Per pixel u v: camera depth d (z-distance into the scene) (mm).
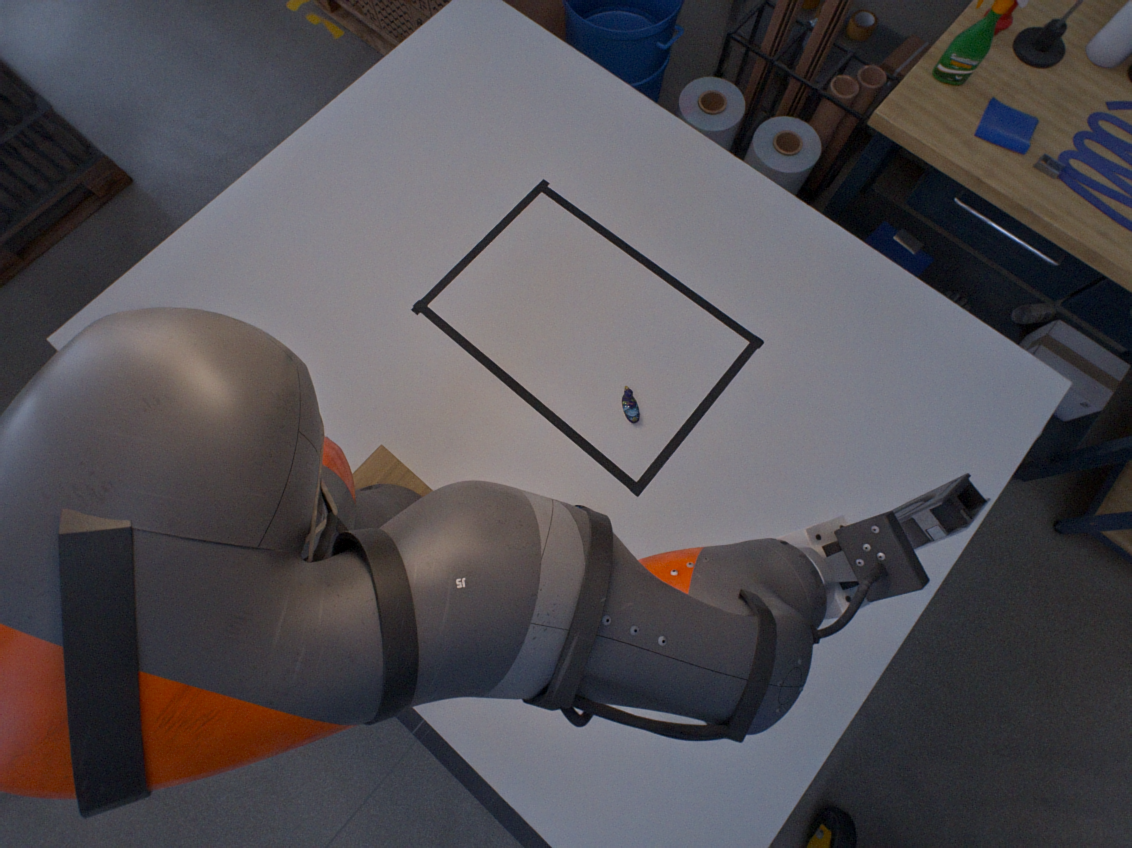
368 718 277
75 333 1121
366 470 1035
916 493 1034
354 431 1066
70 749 199
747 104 2165
